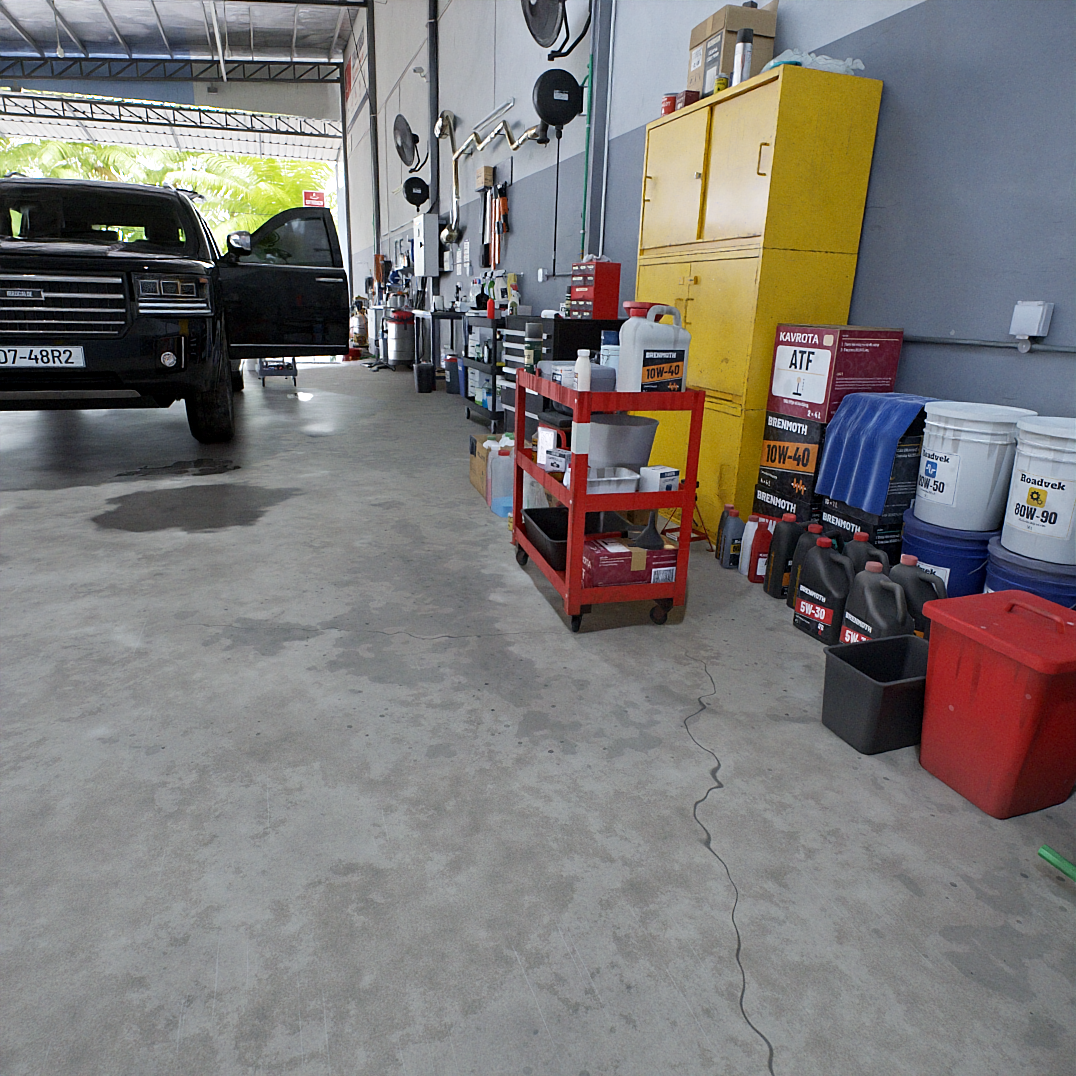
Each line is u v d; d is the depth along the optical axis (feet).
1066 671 4.373
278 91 57.198
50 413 19.758
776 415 9.344
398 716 5.912
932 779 5.308
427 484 13.349
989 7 7.509
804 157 8.714
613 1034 3.376
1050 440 6.221
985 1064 3.278
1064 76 6.871
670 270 10.957
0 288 12.387
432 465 14.889
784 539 8.343
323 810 4.800
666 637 7.473
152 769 5.153
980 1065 3.273
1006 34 7.365
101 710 5.856
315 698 6.137
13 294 12.457
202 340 14.099
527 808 4.882
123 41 49.930
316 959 3.713
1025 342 7.366
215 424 15.866
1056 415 7.217
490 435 13.451
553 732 5.758
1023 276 7.418
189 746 5.430
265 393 24.994
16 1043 3.237
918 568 7.044
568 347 13.650
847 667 5.555
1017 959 3.826
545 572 7.957
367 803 4.881
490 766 5.312
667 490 7.246
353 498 12.272
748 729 5.879
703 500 10.628
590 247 16.489
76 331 12.885
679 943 3.875
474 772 5.238
